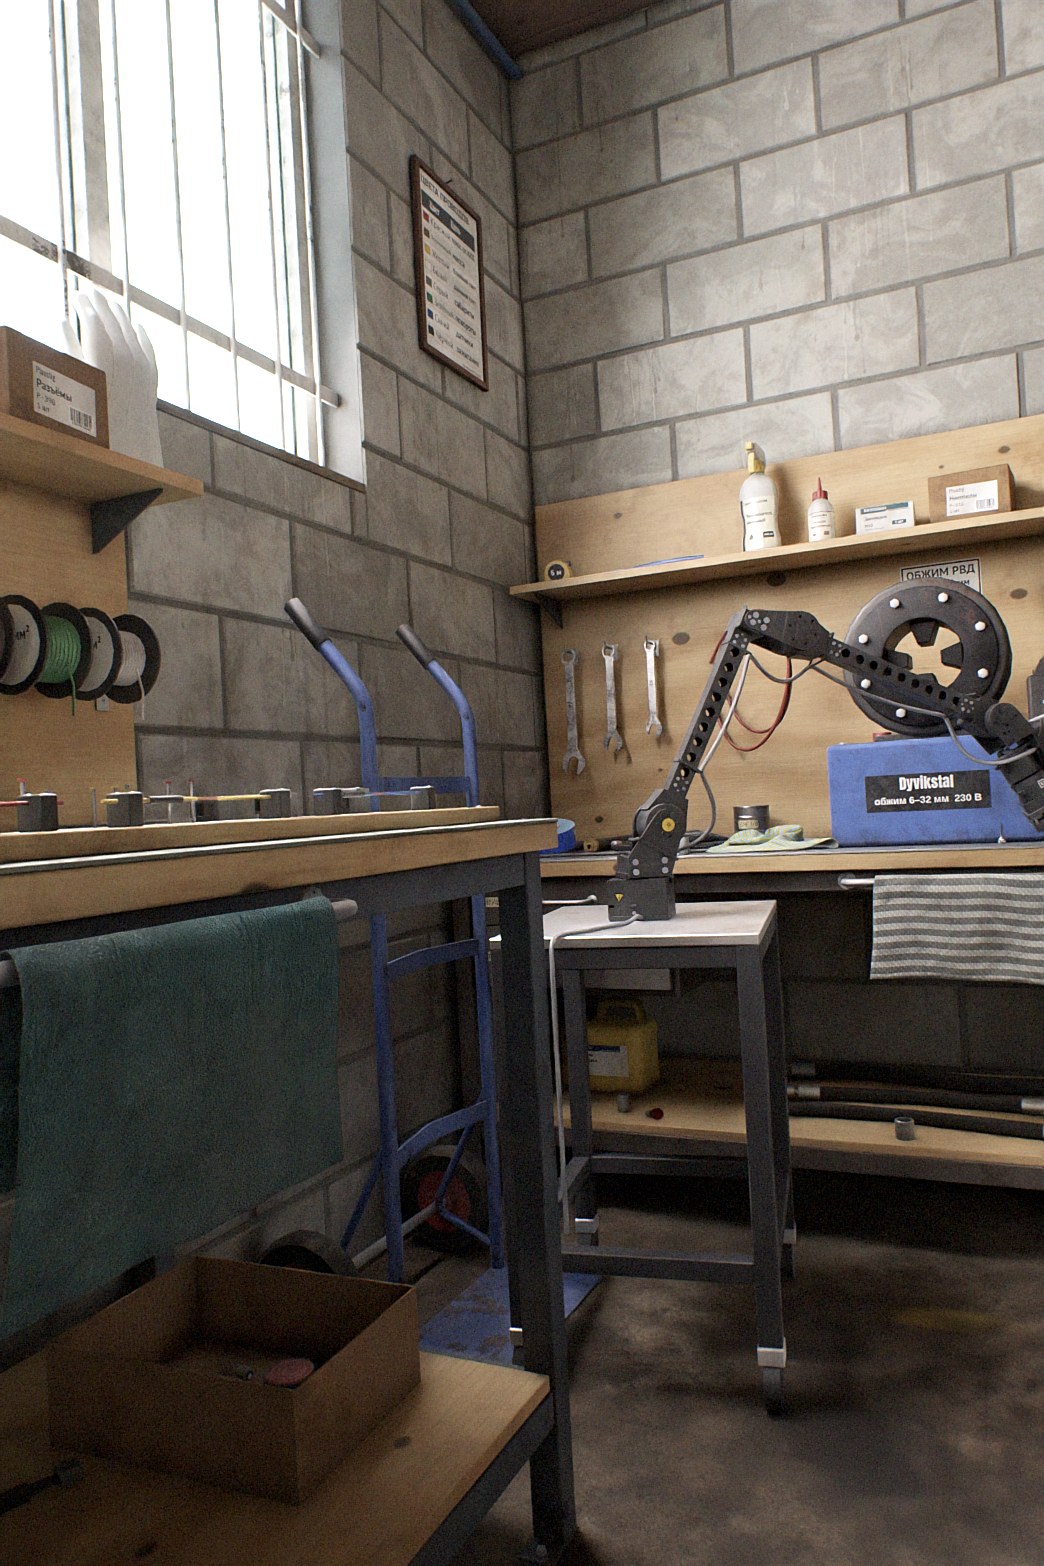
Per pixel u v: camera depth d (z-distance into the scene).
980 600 2.083
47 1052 0.587
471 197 2.727
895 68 2.540
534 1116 1.281
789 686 2.513
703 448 2.745
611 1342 1.749
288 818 0.931
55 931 0.680
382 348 2.313
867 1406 1.529
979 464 2.448
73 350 1.453
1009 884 1.870
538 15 2.799
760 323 2.680
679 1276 1.558
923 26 2.513
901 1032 2.558
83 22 1.746
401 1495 1.065
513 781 2.759
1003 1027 2.464
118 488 1.479
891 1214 2.205
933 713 1.918
